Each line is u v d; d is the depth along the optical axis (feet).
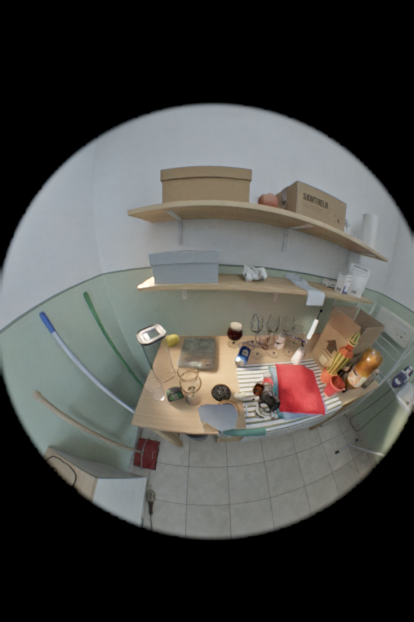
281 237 1.856
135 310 2.568
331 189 1.207
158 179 1.306
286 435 3.008
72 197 0.868
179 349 2.535
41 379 0.785
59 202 0.704
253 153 1.070
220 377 2.007
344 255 1.887
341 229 1.110
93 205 1.337
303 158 0.978
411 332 1.164
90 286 1.796
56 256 0.992
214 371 2.109
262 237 1.878
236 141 0.953
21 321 0.593
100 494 0.423
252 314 2.674
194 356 2.305
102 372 2.071
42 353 0.871
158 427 1.275
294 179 1.256
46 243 0.773
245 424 1.357
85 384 1.574
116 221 1.600
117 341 2.681
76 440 0.994
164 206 1.063
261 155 1.078
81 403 1.378
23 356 0.587
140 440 2.684
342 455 1.855
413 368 1.037
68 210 0.913
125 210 1.522
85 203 1.159
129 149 0.874
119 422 2.239
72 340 1.426
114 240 1.778
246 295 2.450
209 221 1.752
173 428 1.291
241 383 1.900
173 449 2.759
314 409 1.315
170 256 1.414
